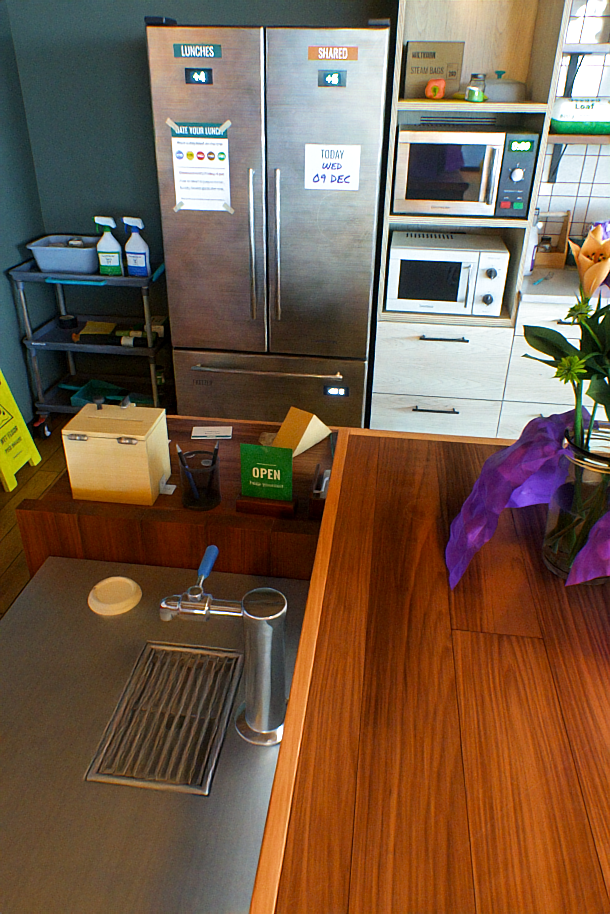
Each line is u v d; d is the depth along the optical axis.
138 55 3.030
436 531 0.954
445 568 0.883
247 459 1.352
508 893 0.533
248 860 0.838
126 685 1.074
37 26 3.028
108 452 1.359
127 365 3.769
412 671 0.729
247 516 1.380
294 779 0.616
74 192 3.353
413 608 0.815
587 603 0.828
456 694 0.703
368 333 2.790
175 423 1.743
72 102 3.158
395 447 1.169
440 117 2.979
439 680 0.718
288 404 2.989
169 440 1.658
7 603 2.416
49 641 1.153
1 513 2.906
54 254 3.144
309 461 1.581
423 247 2.735
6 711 1.027
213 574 1.313
